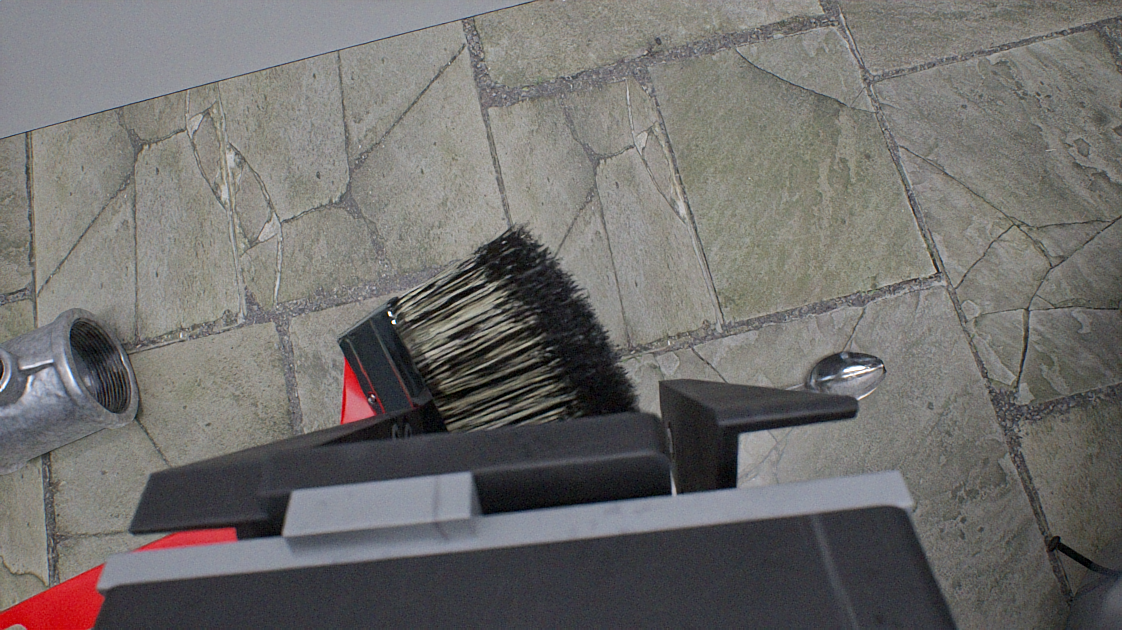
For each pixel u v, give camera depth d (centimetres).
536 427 11.0
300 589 10.0
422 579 10.0
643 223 52.9
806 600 9.2
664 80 55.7
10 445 46.0
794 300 50.8
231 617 9.8
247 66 57.3
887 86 54.6
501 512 11.1
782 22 56.4
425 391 21.0
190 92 57.9
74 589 21.9
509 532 10.4
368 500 10.4
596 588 9.6
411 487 10.5
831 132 53.9
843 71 55.1
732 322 50.7
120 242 54.9
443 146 55.4
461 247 53.2
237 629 9.7
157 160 56.5
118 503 49.9
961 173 52.5
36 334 46.6
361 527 10.1
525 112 55.7
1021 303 49.9
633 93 55.6
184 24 52.0
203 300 53.4
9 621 21.9
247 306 53.0
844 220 52.1
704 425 12.8
